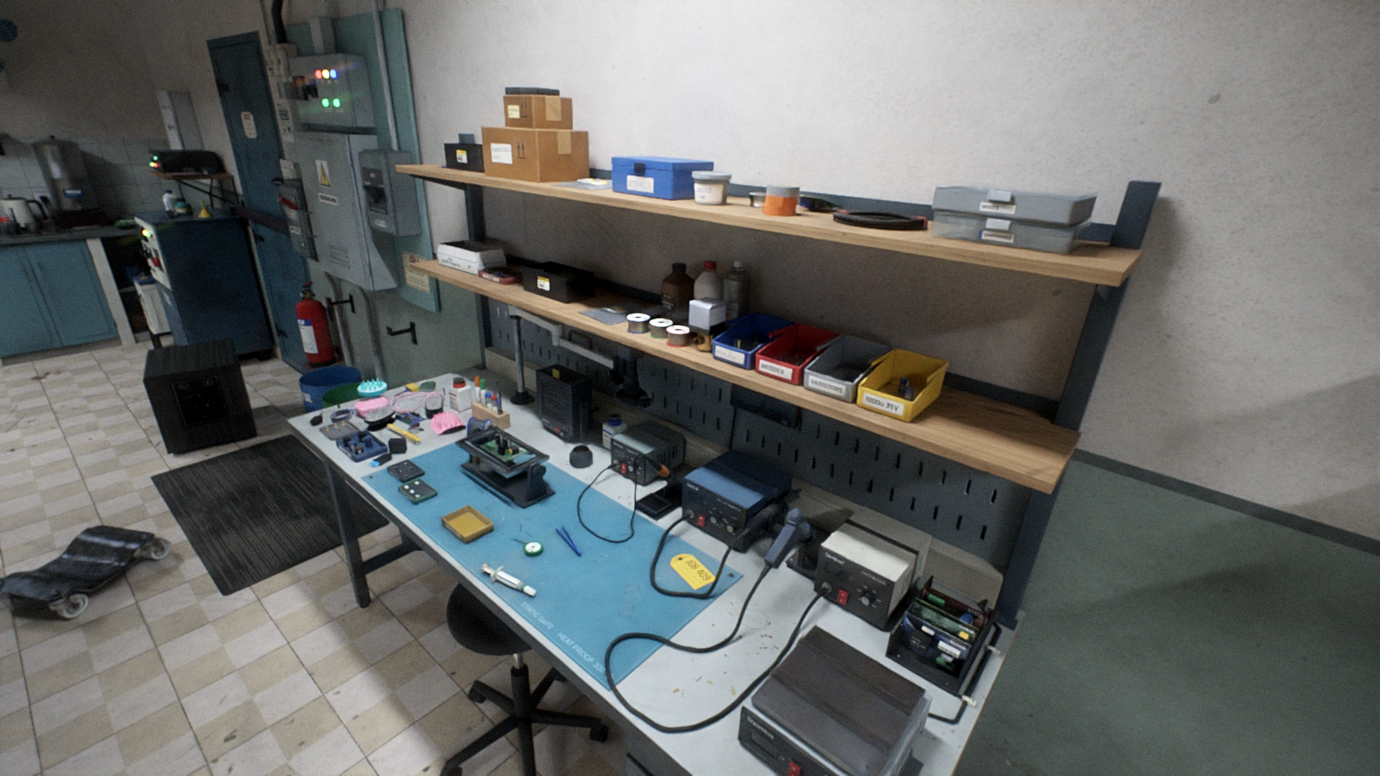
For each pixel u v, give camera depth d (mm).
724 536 1416
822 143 1278
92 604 2216
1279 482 944
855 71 1193
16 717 1800
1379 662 926
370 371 3352
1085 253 888
